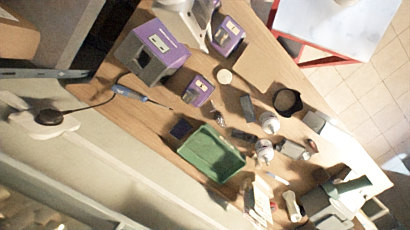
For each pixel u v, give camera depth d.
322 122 0.390
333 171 0.595
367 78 1.320
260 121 0.473
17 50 0.333
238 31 0.371
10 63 0.355
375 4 0.412
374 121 1.473
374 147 1.584
